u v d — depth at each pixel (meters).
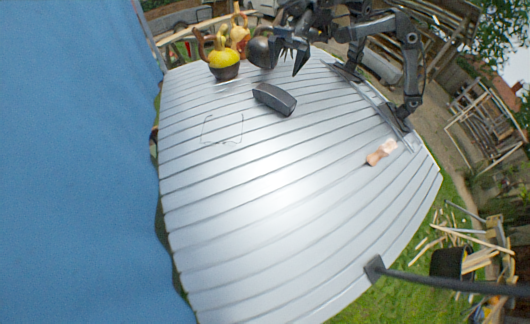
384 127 0.469
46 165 0.060
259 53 0.426
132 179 0.234
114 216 0.167
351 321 0.592
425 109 2.126
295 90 0.533
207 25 1.319
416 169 0.380
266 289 0.238
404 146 0.430
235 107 0.470
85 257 0.075
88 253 0.083
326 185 0.347
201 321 0.181
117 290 0.095
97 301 0.058
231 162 0.369
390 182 0.366
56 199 0.067
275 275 0.246
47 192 0.056
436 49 3.193
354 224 0.298
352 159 0.388
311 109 0.481
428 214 1.005
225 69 0.488
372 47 2.554
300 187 0.343
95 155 0.147
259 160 0.388
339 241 0.280
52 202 0.060
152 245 0.226
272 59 0.368
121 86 0.268
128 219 0.200
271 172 0.370
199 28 1.252
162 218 0.536
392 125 0.469
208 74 0.582
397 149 0.419
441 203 1.059
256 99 0.494
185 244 0.265
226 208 0.312
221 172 0.357
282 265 0.256
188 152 0.380
